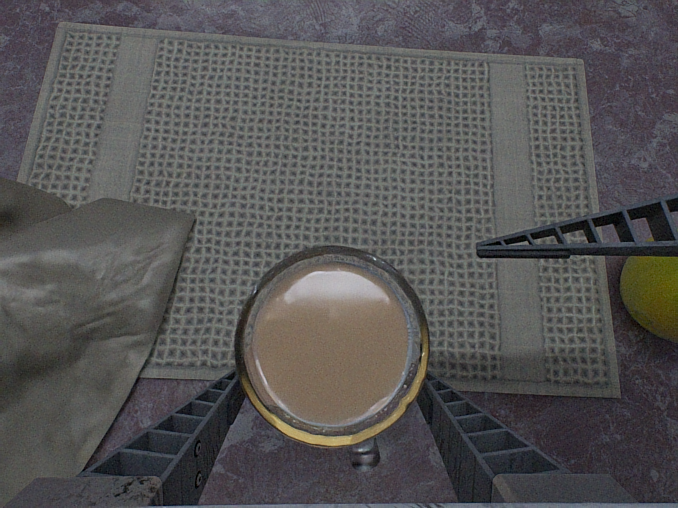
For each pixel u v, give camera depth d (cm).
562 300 29.2
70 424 25.0
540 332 28.5
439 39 34.4
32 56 32.2
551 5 35.8
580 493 7.4
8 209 25.3
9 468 24.0
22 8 33.2
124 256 26.1
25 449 24.4
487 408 27.4
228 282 28.4
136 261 26.3
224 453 26.1
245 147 30.9
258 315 14.6
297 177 30.5
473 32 34.7
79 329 25.3
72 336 25.3
